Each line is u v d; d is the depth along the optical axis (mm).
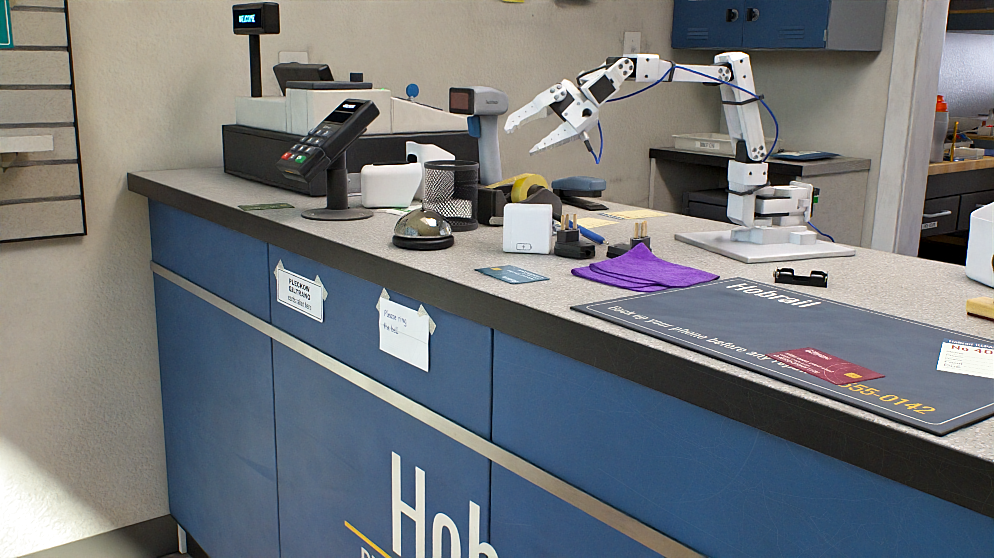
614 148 2896
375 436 1355
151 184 1884
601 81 1161
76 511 2085
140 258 2064
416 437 1263
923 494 692
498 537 1139
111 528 2142
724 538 852
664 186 3037
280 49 2169
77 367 2026
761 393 748
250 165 1881
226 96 2112
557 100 1174
